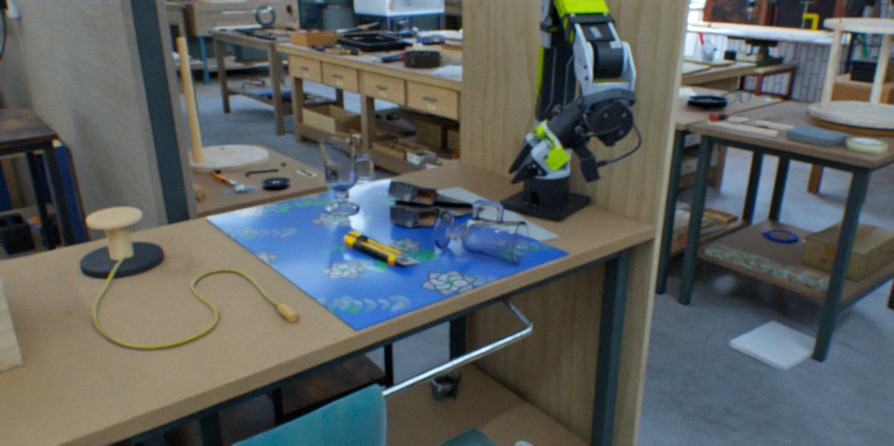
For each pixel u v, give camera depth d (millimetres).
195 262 1187
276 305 1019
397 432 1631
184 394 826
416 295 1055
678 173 2630
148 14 1291
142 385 845
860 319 2617
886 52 2475
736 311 2683
